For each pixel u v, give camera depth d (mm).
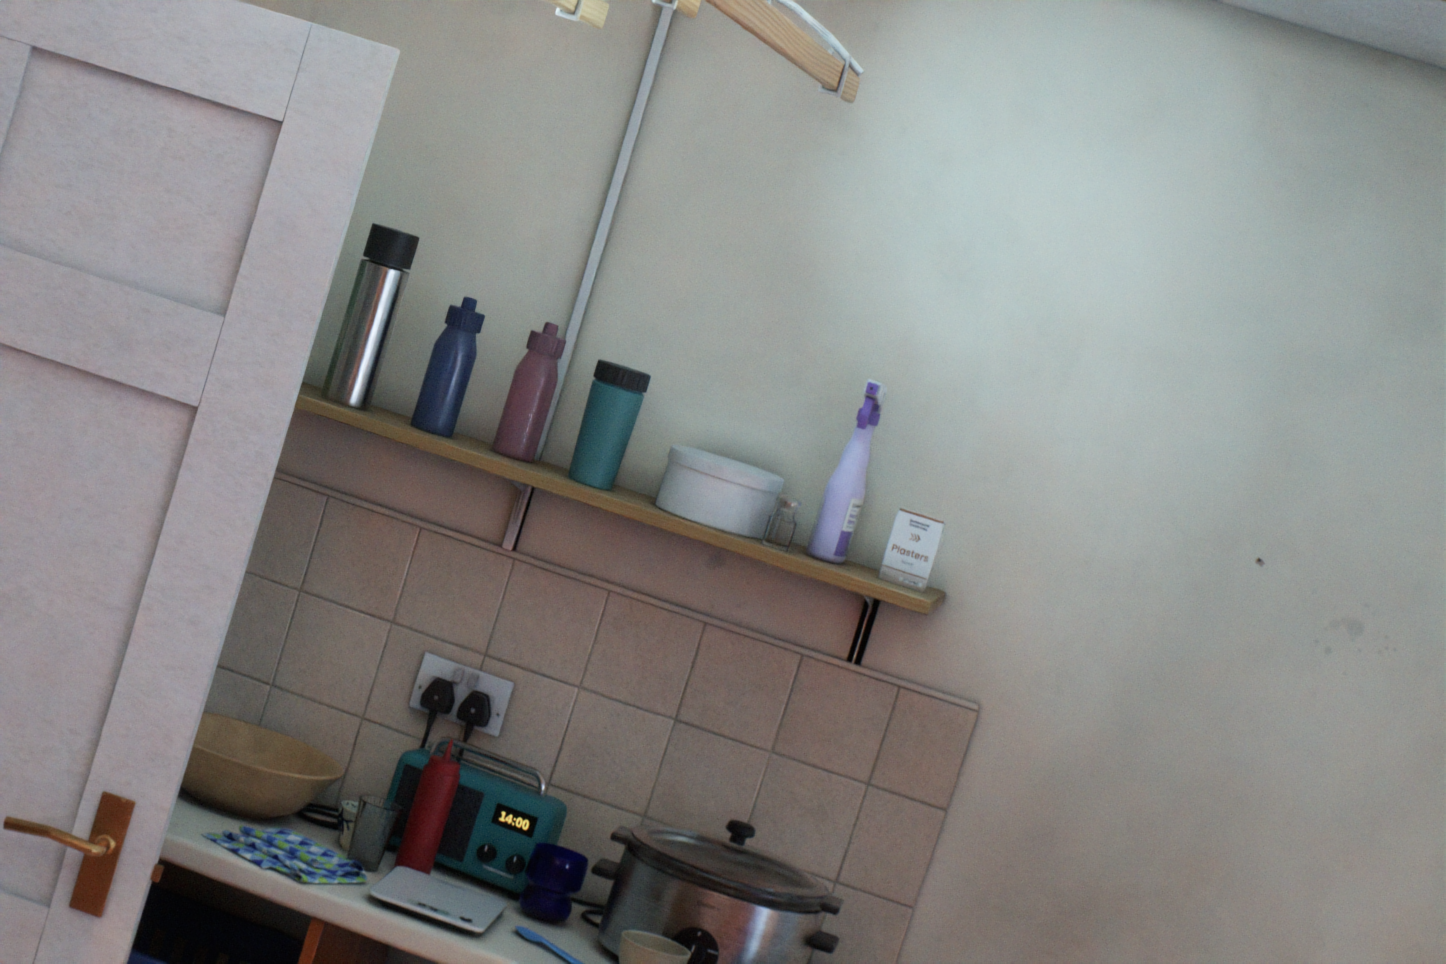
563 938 4369
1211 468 4406
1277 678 4352
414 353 4781
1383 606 4313
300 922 4765
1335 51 4396
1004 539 4490
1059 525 4467
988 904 4452
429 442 4541
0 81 3753
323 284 3692
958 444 4522
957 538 4511
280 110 3705
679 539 4636
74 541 3739
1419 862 4264
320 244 3694
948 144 4560
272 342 3699
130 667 3712
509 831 4521
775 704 4565
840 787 4526
